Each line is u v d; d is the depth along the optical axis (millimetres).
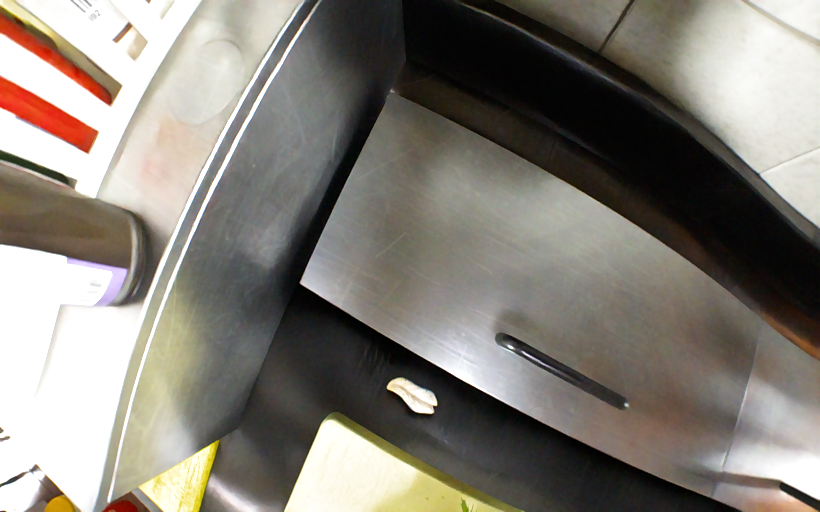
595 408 257
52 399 129
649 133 253
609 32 215
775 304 293
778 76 146
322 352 306
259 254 226
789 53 134
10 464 1150
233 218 181
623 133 273
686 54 185
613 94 243
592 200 283
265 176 196
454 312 273
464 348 269
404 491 267
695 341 261
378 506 266
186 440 208
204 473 286
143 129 149
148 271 137
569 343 266
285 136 199
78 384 130
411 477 269
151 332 145
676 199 302
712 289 267
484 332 270
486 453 288
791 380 247
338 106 249
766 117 173
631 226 279
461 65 315
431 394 293
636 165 299
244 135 162
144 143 147
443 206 286
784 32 128
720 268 303
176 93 151
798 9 118
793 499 229
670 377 258
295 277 305
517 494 281
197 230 155
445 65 327
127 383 134
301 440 295
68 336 134
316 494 268
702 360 258
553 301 272
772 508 229
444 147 294
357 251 283
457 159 292
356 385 301
